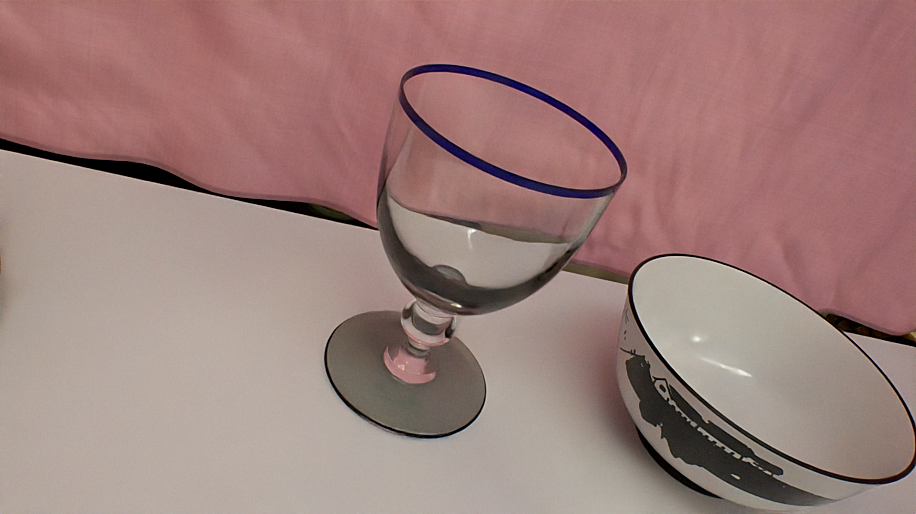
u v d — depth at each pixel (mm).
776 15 390
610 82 408
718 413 280
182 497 250
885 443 330
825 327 383
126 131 385
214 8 347
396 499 281
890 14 400
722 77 410
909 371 532
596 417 363
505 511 295
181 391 286
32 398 260
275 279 361
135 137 389
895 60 424
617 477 334
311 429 294
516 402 351
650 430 320
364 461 290
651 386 309
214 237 371
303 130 394
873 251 526
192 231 368
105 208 359
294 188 417
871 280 547
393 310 375
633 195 454
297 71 370
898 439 326
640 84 408
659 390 304
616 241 476
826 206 487
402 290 391
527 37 377
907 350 560
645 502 328
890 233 518
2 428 247
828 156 461
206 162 392
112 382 278
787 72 408
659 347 395
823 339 383
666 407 303
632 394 326
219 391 293
